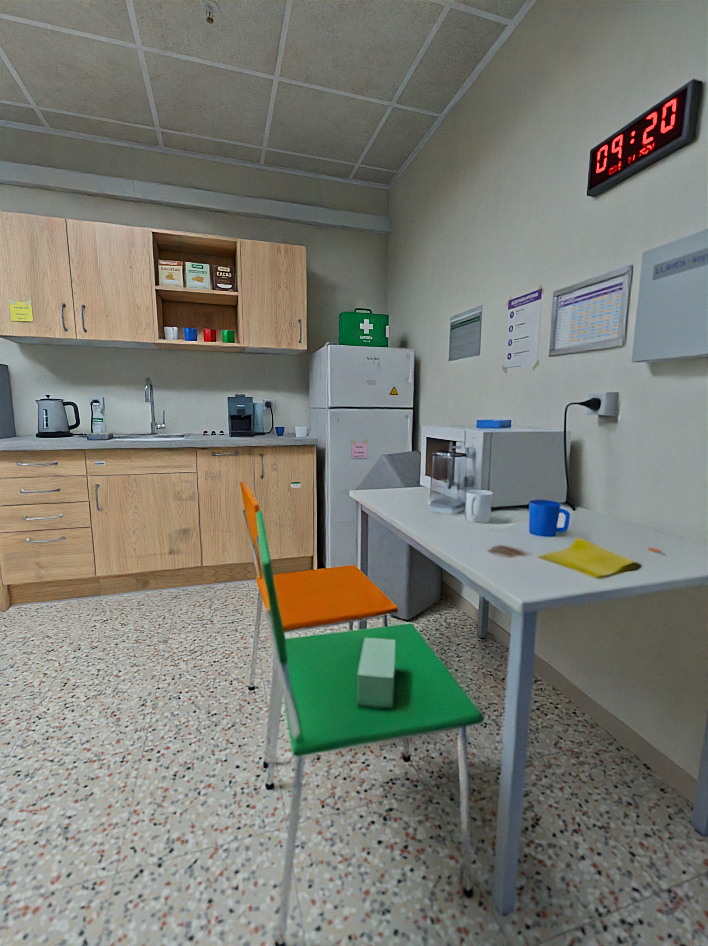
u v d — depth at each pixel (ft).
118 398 9.219
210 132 8.238
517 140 5.898
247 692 5.462
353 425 8.656
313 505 8.892
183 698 5.341
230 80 6.922
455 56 6.418
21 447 7.117
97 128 8.143
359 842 3.587
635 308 4.338
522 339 5.950
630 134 4.184
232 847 3.538
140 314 8.150
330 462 8.636
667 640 4.158
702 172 3.697
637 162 4.131
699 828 3.667
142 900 3.154
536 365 5.709
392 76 6.814
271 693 4.255
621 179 4.368
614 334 4.570
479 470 4.734
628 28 4.290
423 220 8.617
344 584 5.136
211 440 7.971
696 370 3.808
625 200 4.395
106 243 7.821
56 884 3.255
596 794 4.050
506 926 3.012
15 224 7.397
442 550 3.471
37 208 8.320
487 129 6.523
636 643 4.476
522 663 2.752
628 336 4.424
